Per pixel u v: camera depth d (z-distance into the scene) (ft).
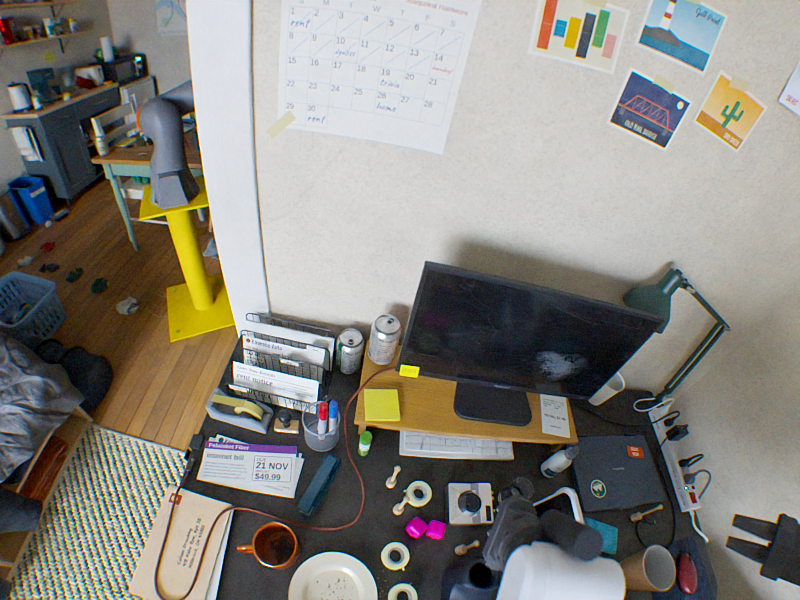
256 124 1.783
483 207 2.114
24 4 4.724
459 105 1.676
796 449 2.008
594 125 1.657
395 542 2.028
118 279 6.266
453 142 1.830
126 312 5.681
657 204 1.941
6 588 2.164
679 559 2.055
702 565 2.050
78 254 6.537
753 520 1.088
